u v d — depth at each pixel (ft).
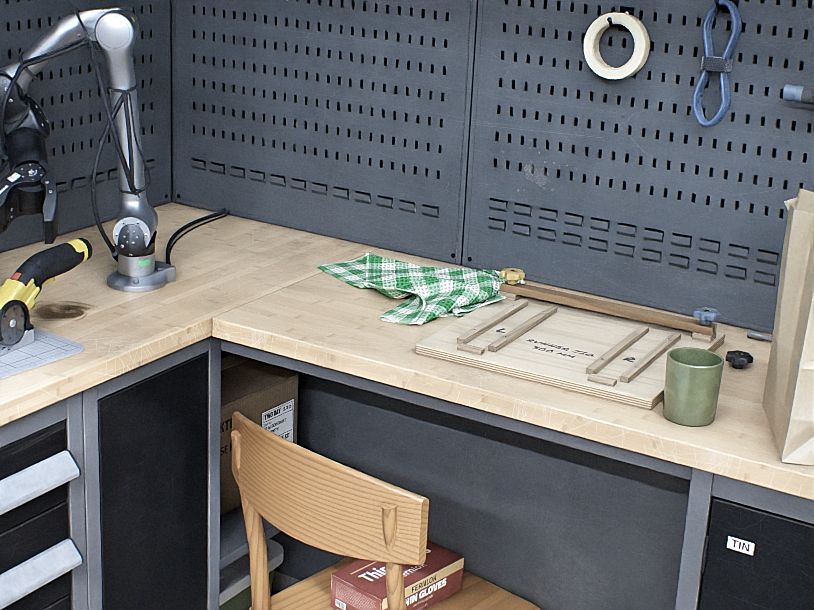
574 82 8.374
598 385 7.107
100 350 7.400
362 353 7.540
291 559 10.781
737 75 7.859
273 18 9.369
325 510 7.163
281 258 9.077
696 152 8.093
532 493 9.502
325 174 9.467
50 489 7.031
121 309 8.017
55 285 8.359
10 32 8.589
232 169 9.840
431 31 8.782
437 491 9.907
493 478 9.635
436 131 8.942
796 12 7.608
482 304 8.168
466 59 8.705
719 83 7.923
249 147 9.739
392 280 8.573
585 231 8.580
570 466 9.296
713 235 8.165
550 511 9.464
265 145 9.664
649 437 6.725
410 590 8.080
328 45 9.199
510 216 8.821
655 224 8.333
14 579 7.010
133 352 7.445
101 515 7.566
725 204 8.081
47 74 8.921
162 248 9.160
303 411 10.354
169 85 9.938
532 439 9.396
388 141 9.146
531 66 8.491
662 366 7.402
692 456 6.633
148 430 7.759
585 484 9.271
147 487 7.855
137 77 9.640
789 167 7.837
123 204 8.261
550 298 8.193
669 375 6.812
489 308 8.154
